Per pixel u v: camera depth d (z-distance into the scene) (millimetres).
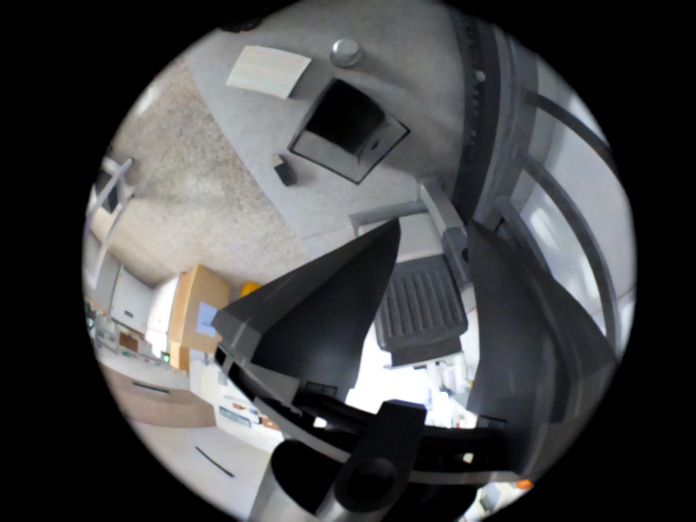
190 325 954
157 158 309
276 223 987
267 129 145
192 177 538
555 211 178
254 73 71
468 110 128
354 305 54
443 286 224
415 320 214
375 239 59
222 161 547
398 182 244
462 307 208
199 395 2407
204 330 1075
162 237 774
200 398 2298
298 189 236
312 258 1371
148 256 869
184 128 296
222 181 639
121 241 488
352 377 64
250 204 819
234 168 604
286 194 240
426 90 117
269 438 1850
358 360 66
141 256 818
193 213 733
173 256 1005
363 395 2142
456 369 967
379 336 218
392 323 220
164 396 1173
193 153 433
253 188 736
